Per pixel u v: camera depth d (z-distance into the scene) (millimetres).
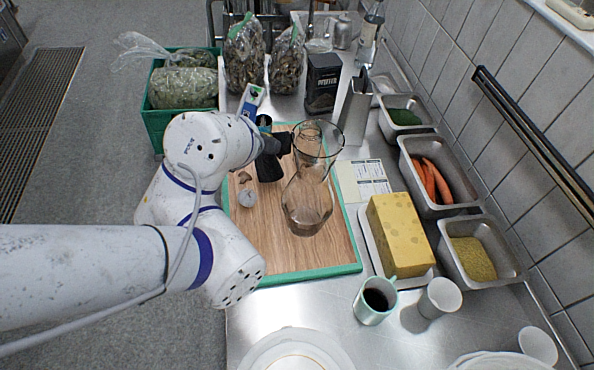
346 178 996
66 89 2453
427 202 838
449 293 735
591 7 687
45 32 2899
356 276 808
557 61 684
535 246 777
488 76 860
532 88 748
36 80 2488
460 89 995
